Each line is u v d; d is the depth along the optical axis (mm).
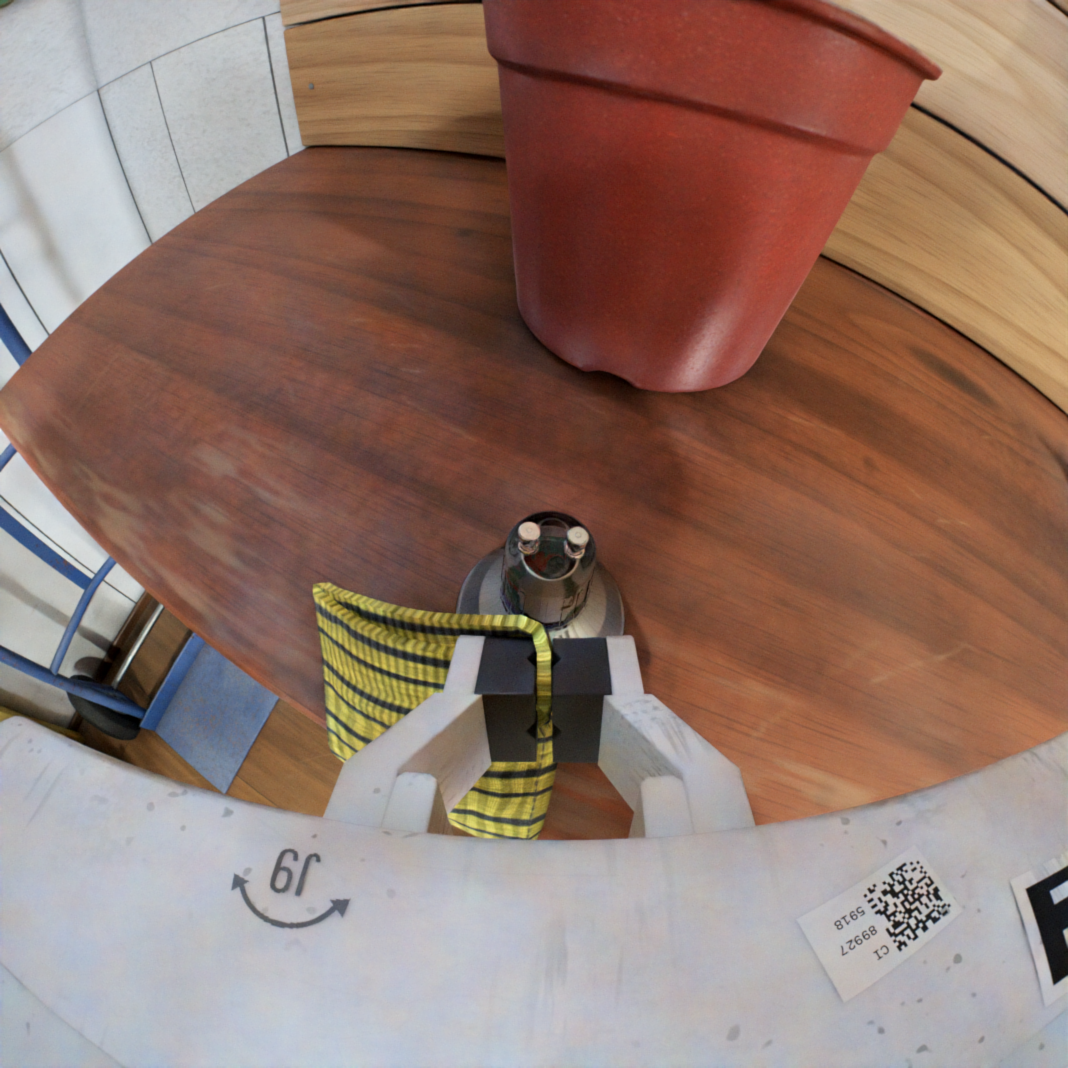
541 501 171
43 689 662
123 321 226
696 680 142
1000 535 175
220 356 205
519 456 180
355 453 178
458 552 160
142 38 258
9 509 527
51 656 679
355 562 157
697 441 188
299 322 217
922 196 205
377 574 155
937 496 183
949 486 187
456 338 211
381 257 247
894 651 147
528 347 210
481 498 170
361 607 104
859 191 229
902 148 188
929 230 220
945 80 132
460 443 182
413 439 182
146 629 809
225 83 325
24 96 216
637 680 77
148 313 228
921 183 198
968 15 84
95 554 758
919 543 170
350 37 253
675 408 196
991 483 191
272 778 790
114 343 216
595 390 198
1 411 191
